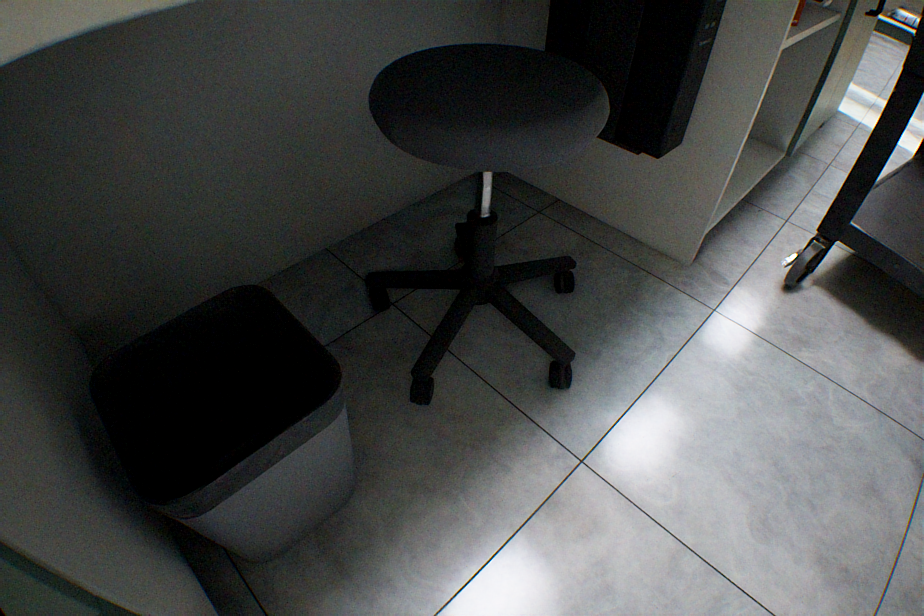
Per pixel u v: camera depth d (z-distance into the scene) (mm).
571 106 588
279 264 1082
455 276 925
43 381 470
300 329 588
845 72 1407
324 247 1152
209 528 497
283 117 899
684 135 977
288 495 571
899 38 3052
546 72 662
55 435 409
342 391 539
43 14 127
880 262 915
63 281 753
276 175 956
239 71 792
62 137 646
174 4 156
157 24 660
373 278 970
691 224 1070
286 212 1021
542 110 576
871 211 993
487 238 828
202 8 693
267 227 1007
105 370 540
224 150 850
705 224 1044
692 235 1082
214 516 484
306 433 515
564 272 1034
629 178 1129
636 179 1117
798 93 1243
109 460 538
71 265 751
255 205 958
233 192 908
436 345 838
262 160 916
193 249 909
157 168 779
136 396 589
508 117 561
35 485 303
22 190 638
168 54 695
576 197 1277
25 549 232
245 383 722
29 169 632
